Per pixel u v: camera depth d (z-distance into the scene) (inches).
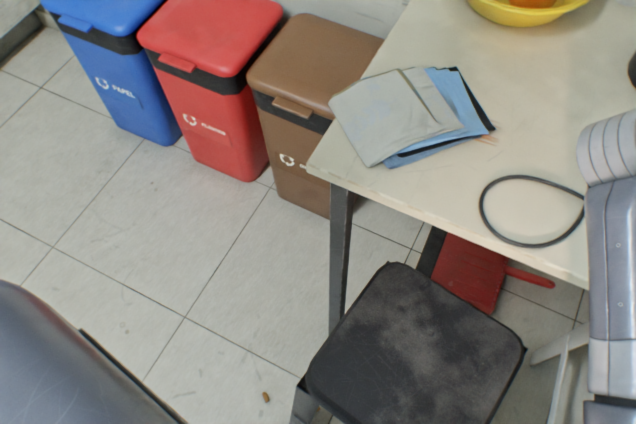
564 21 34.52
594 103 30.99
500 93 31.49
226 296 57.01
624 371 16.37
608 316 17.12
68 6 51.92
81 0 52.05
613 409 16.15
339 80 46.11
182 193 63.73
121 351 54.17
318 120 46.53
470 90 31.57
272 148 54.46
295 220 61.61
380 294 37.89
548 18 33.10
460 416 33.67
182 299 56.91
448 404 34.05
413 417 33.68
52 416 4.94
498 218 27.22
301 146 51.44
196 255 59.53
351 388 34.64
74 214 62.48
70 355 5.61
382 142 29.06
